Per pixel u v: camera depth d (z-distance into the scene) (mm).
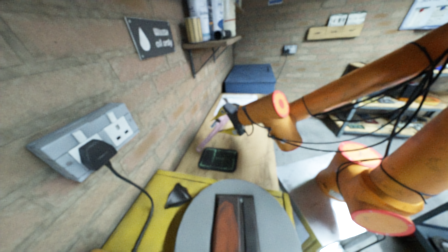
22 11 187
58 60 224
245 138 724
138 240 308
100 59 285
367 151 465
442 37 253
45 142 196
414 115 263
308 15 1475
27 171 200
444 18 1260
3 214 182
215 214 310
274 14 1537
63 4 225
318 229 461
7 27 177
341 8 1387
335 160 501
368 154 454
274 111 342
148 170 441
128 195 373
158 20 432
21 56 189
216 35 622
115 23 308
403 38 1407
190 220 306
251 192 348
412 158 271
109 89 305
